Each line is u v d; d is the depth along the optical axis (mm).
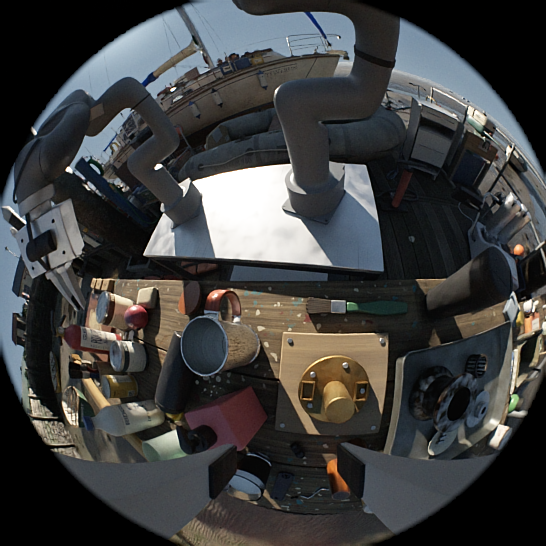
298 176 297
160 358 355
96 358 432
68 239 106
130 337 409
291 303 332
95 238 2619
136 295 466
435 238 1013
